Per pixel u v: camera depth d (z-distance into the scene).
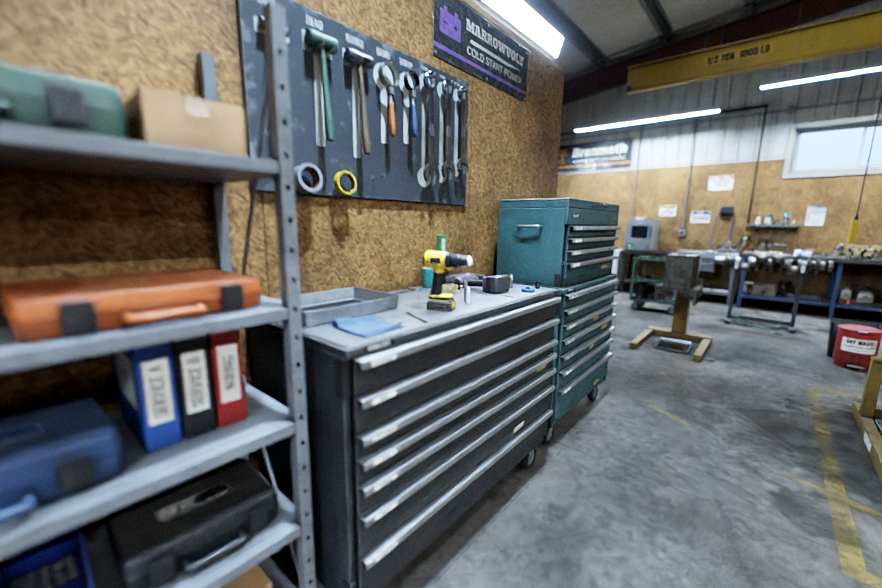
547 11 5.909
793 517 1.799
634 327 5.126
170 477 0.837
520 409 1.758
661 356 4.002
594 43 7.220
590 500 1.891
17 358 0.640
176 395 0.935
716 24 6.737
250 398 1.195
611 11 6.178
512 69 2.413
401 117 1.761
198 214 1.211
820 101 6.055
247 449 0.961
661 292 4.207
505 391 1.672
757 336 4.785
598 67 7.806
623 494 1.937
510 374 1.696
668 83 4.535
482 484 1.624
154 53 1.077
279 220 0.963
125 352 0.917
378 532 1.172
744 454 2.293
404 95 1.758
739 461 2.224
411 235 1.935
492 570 1.501
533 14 2.499
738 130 6.721
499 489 1.960
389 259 1.844
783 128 6.366
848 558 1.580
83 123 0.708
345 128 1.548
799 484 2.031
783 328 5.184
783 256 4.997
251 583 1.174
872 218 5.854
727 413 2.795
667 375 3.491
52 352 0.671
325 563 1.218
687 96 7.137
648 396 3.055
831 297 6.251
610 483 2.018
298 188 1.390
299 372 1.041
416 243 1.970
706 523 1.755
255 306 0.992
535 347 1.844
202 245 1.230
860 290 5.818
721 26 6.565
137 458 0.888
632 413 2.774
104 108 0.739
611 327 2.811
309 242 1.514
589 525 1.734
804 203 6.309
